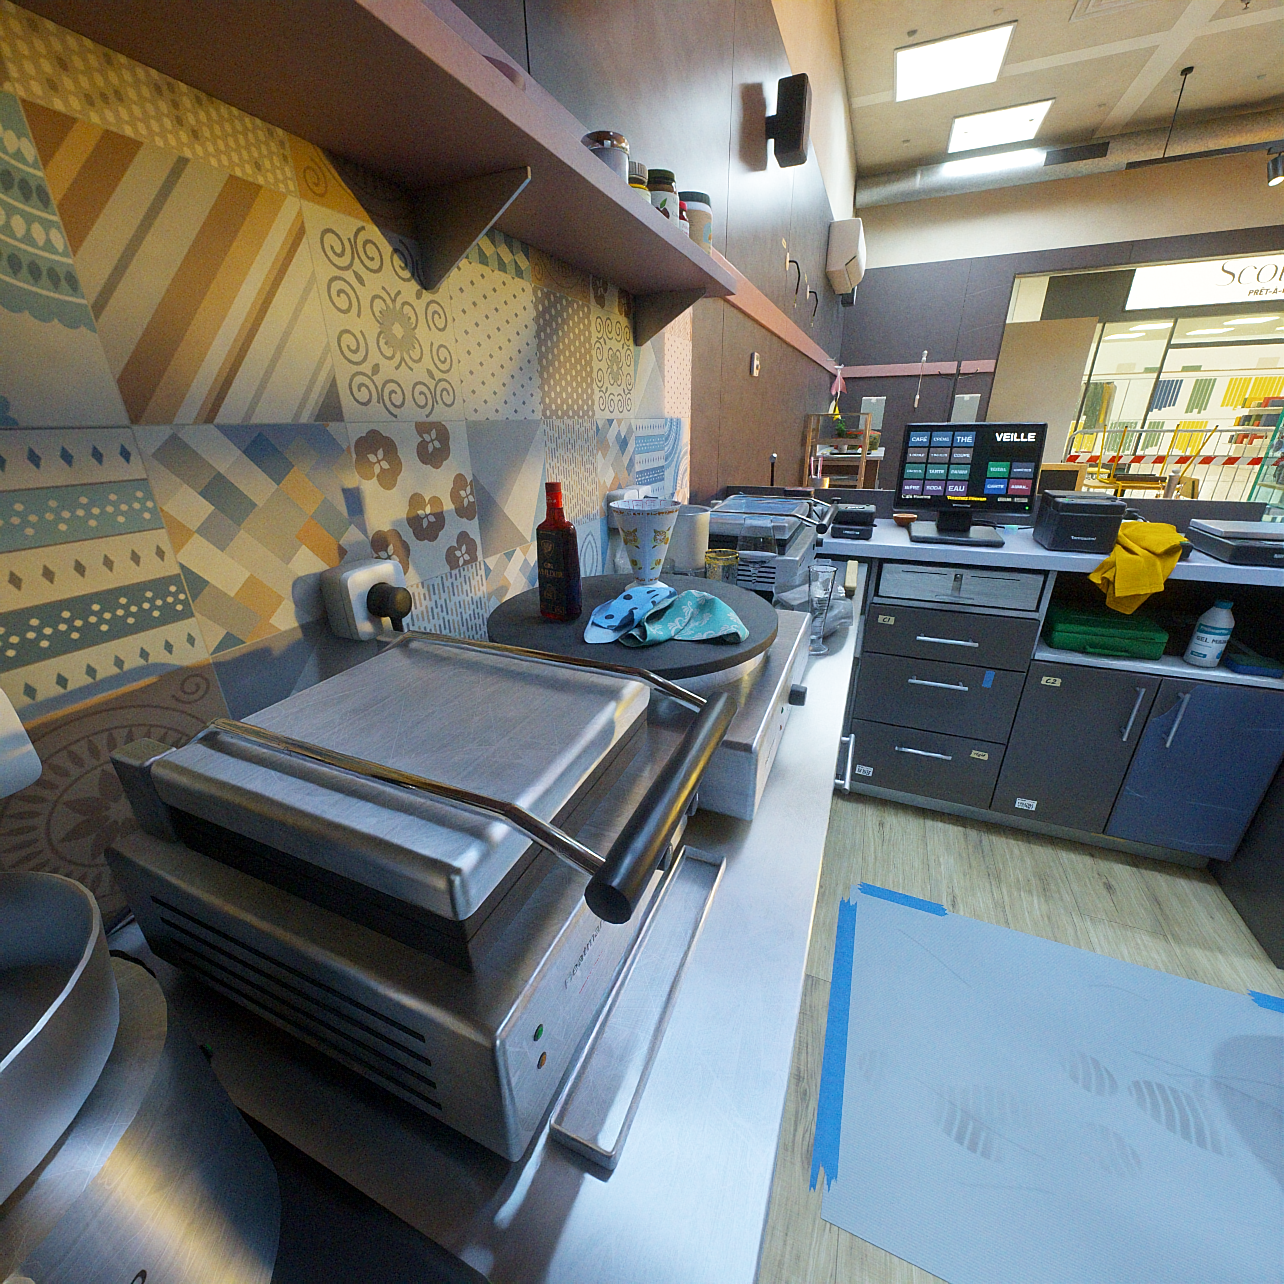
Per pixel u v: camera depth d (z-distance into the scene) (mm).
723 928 461
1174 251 4441
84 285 397
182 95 434
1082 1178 1000
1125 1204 966
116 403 422
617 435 1213
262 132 489
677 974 421
